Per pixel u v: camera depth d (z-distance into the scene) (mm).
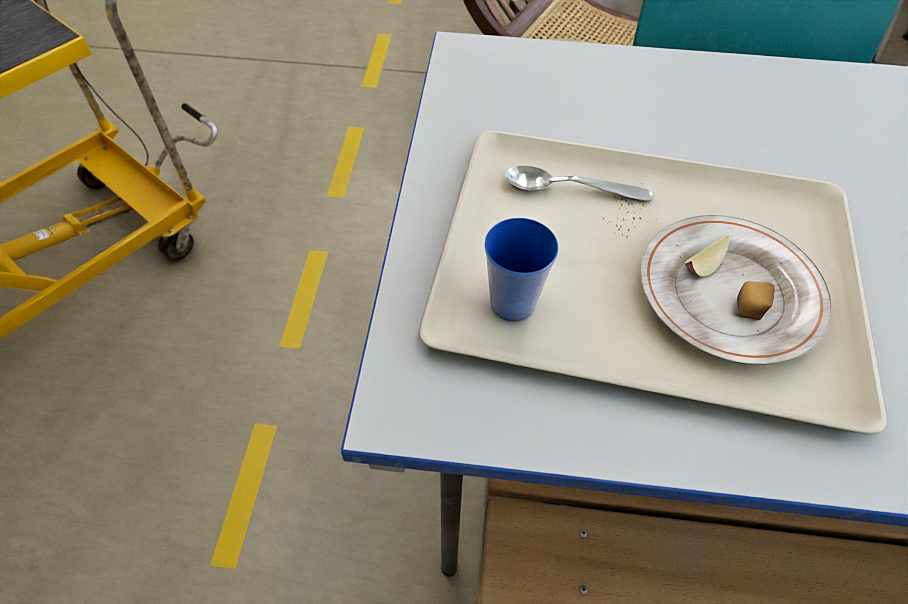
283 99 2075
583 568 829
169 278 1657
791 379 658
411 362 668
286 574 1247
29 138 1960
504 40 998
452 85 933
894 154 856
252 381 1488
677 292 712
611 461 608
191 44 2244
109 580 1239
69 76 2136
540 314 702
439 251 754
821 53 1052
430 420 631
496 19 1621
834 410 638
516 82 938
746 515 870
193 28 2300
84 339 1550
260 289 1639
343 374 1500
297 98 2079
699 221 755
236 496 1333
